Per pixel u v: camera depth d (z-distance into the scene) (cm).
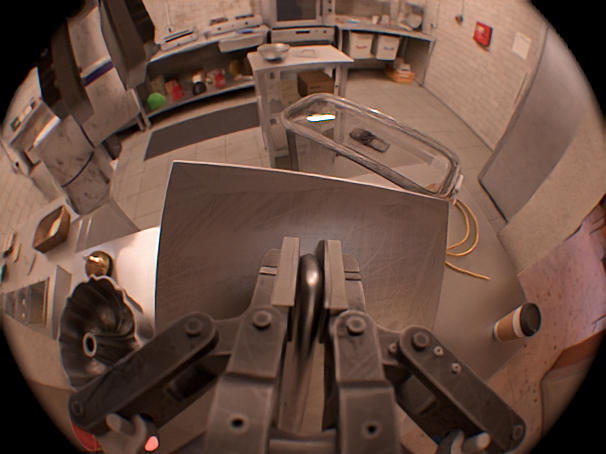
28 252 49.4
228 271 10.4
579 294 113.4
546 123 90.8
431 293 11.0
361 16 241.6
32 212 92.8
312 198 10.9
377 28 210.5
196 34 184.1
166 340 5.2
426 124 238.2
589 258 133.3
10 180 60.6
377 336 5.8
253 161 199.2
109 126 43.7
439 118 249.4
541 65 68.5
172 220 10.3
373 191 11.1
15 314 28.2
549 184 27.6
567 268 132.9
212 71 266.9
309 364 7.5
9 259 46.4
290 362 10.3
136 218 168.9
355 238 10.9
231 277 10.4
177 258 10.2
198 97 236.0
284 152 176.0
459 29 176.5
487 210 171.9
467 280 40.5
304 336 7.5
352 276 8.5
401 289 10.9
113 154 207.1
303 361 7.3
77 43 21.3
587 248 141.7
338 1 216.6
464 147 219.3
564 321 104.5
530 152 117.3
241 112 244.7
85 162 43.1
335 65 122.8
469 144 223.7
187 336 5.4
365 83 291.2
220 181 10.6
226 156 204.0
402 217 11.2
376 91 277.7
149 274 41.7
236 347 5.4
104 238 72.7
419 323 10.9
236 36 186.8
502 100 175.0
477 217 48.9
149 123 236.4
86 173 44.4
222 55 251.6
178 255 10.2
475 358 31.8
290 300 7.0
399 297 10.9
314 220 10.8
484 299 38.0
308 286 7.8
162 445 22.9
